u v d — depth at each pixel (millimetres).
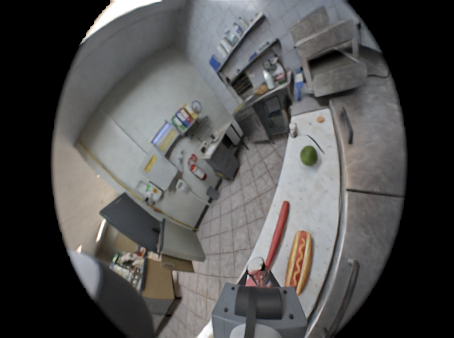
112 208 629
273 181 1301
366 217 70
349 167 142
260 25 686
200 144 1959
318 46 226
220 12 695
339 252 89
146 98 1201
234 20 745
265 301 62
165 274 1161
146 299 558
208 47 1224
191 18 831
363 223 72
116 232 2699
